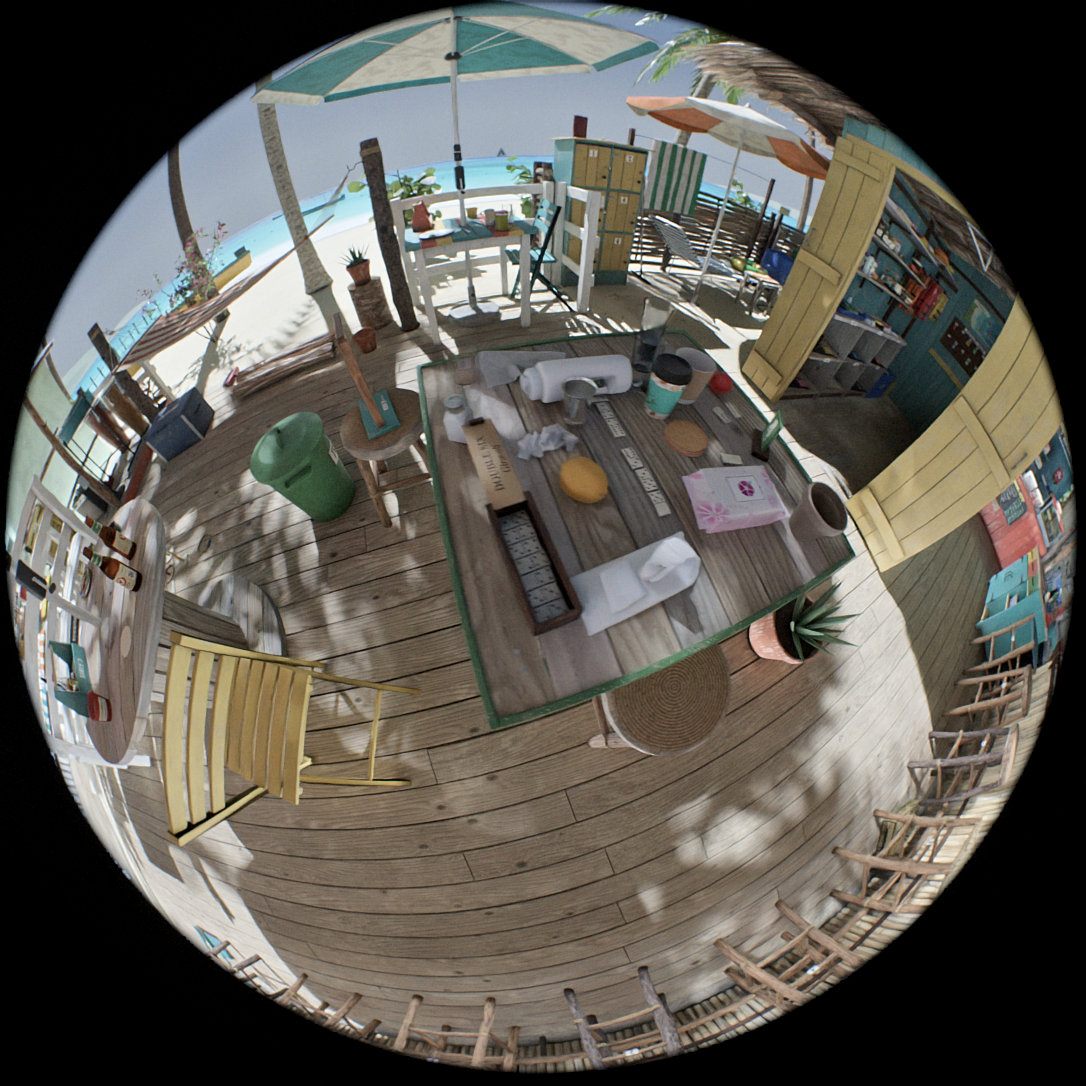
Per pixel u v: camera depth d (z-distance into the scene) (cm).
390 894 68.6
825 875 60.8
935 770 66.9
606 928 65.3
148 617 43.4
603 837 85.4
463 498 57.4
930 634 112.6
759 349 174.6
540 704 42.9
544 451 62.6
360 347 191.8
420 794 90.5
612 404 69.6
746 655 115.1
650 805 90.6
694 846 81.4
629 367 63.7
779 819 82.2
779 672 111.3
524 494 50.8
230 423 171.4
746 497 51.8
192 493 143.7
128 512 56.4
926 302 100.0
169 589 112.7
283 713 62.0
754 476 54.1
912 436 202.3
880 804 72.8
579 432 66.0
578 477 52.1
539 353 75.5
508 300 232.3
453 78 52.1
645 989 36.5
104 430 113.2
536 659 45.7
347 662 110.1
